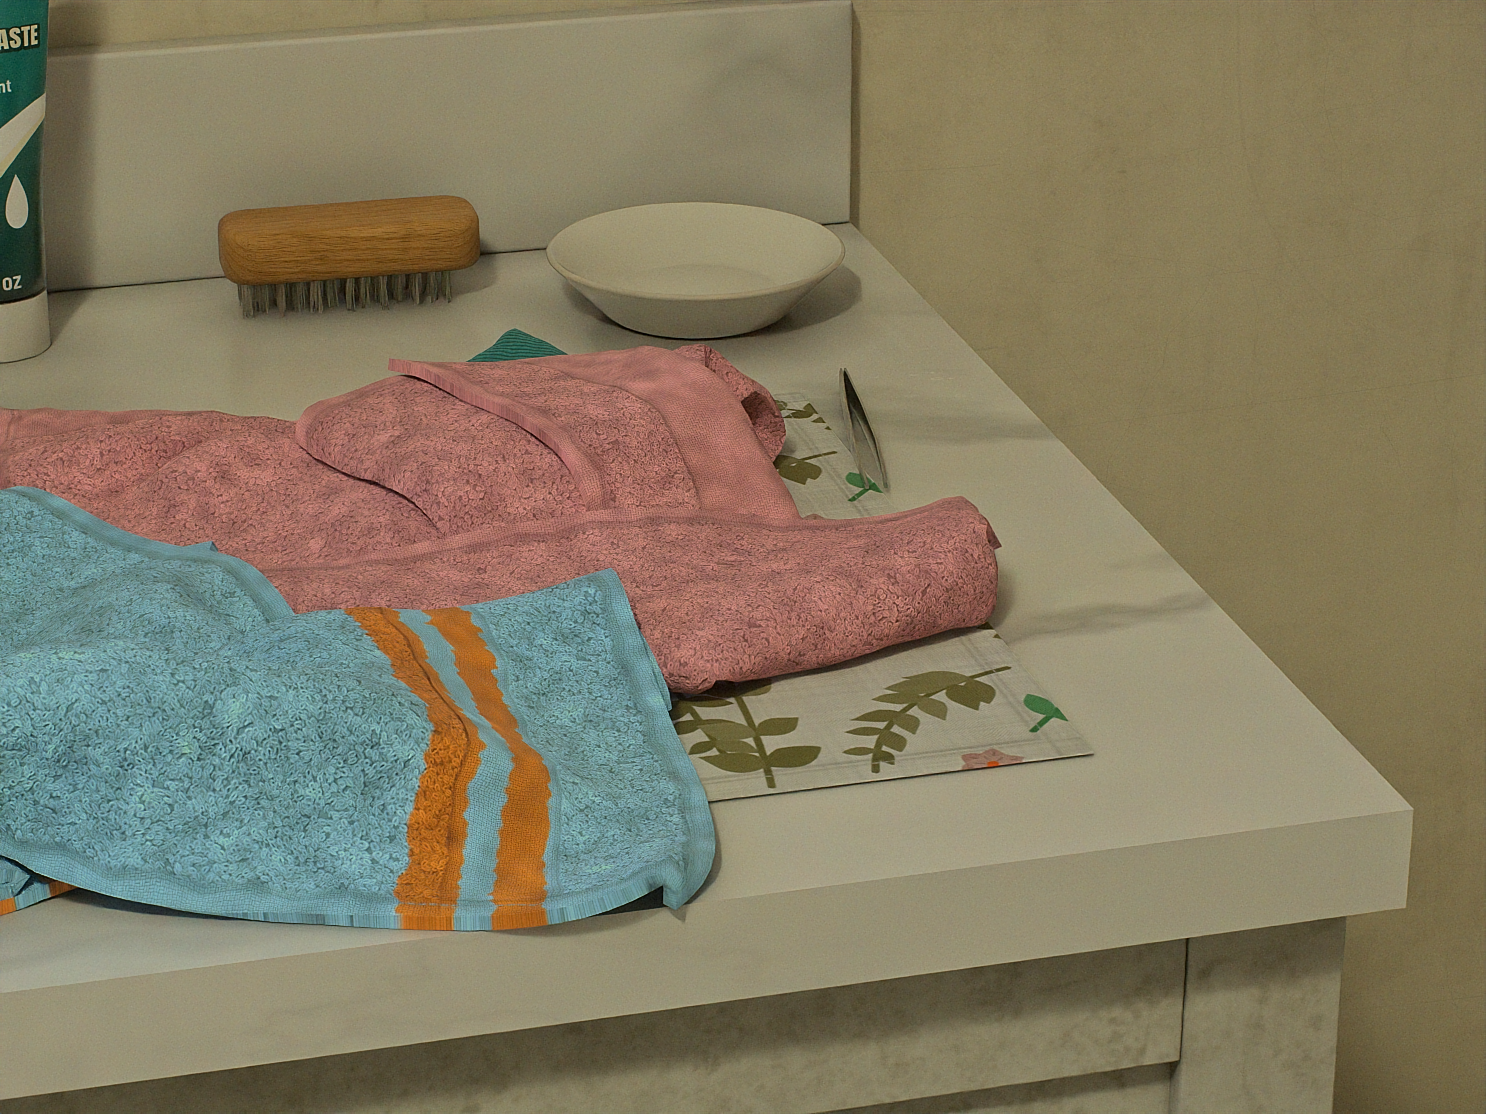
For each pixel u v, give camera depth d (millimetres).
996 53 1484
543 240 1447
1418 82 1538
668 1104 1010
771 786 1023
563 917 951
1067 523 1197
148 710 948
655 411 1158
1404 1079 1732
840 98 1456
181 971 933
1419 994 1716
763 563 1104
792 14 1438
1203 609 1135
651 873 953
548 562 1114
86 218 1396
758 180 1460
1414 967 1709
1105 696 1078
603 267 1391
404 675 1008
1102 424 1560
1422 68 1536
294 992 944
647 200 1451
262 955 940
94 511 1182
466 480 1137
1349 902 1019
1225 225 1539
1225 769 1035
